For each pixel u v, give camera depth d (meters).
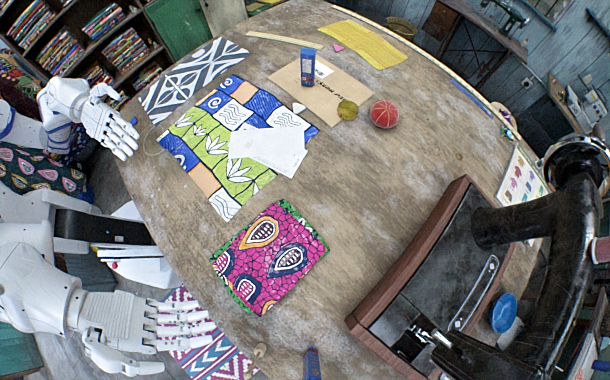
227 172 0.435
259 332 0.342
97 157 1.446
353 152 0.446
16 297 0.059
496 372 0.098
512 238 0.243
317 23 0.602
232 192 0.422
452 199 0.350
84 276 0.861
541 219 0.181
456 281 0.302
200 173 0.436
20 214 0.231
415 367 0.260
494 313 0.325
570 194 0.133
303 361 0.308
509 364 0.092
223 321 0.347
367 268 0.376
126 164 0.450
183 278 0.370
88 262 0.971
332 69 0.518
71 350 0.877
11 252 0.073
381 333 0.284
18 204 0.226
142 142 0.468
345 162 0.439
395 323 0.288
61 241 0.370
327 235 0.396
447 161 0.439
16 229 0.097
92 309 0.137
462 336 0.174
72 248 0.411
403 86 0.507
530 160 0.430
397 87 0.505
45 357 0.752
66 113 0.231
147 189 0.428
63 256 0.775
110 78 1.013
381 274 0.372
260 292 0.351
